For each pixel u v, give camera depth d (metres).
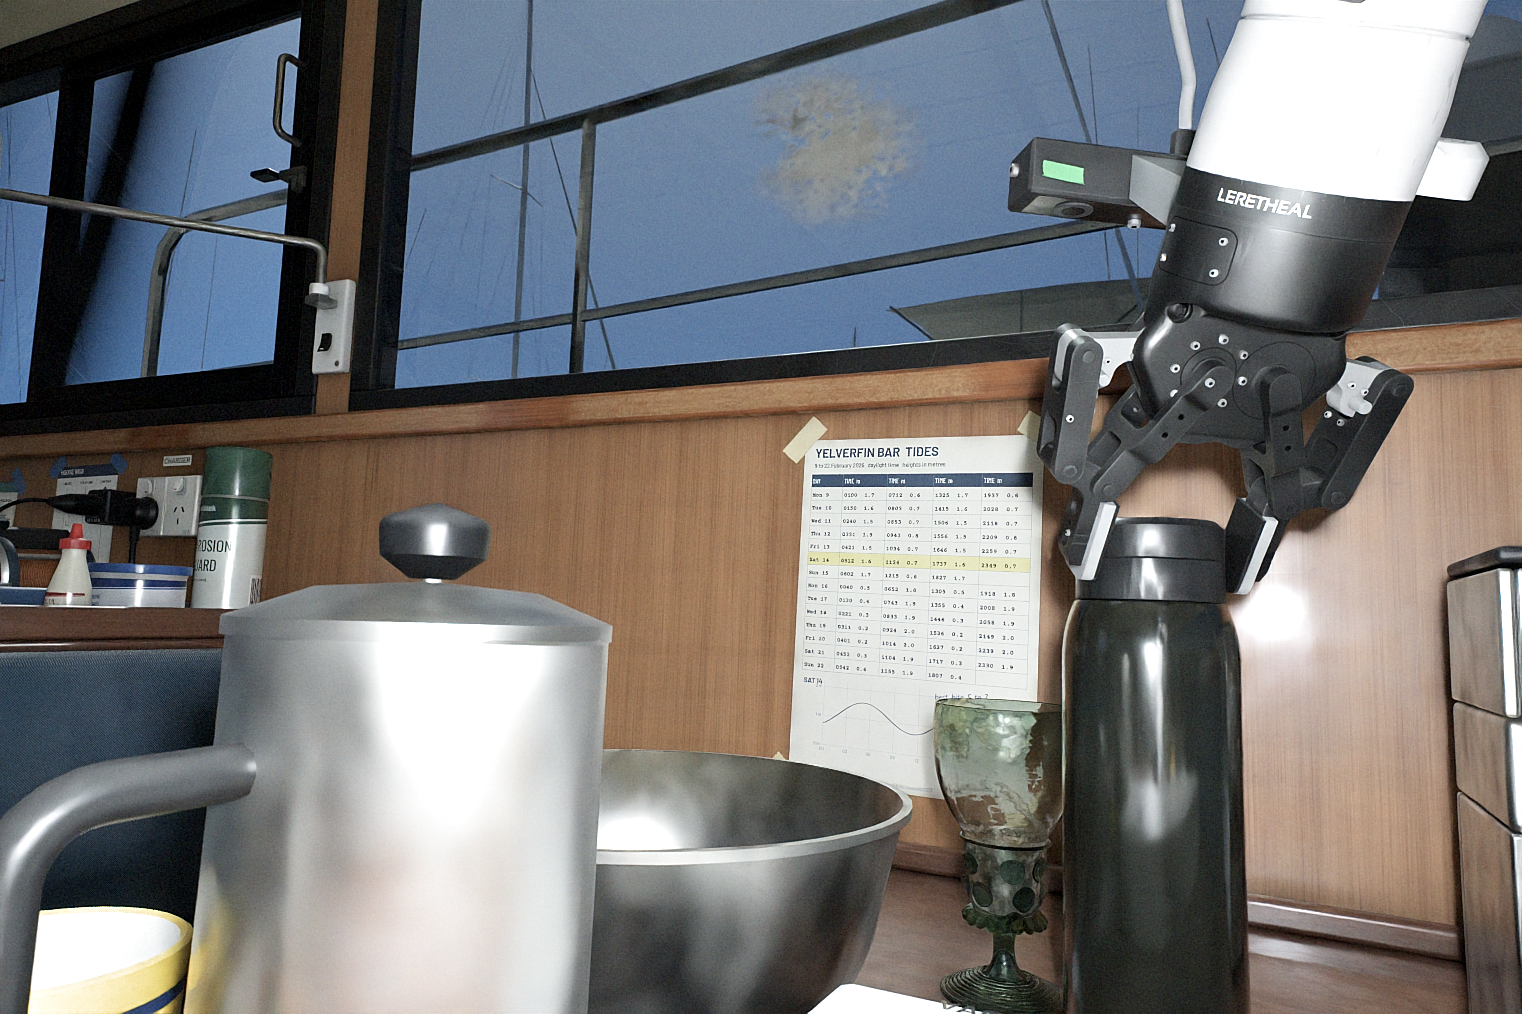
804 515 0.887
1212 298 0.358
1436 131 0.332
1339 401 0.400
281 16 1.305
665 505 0.953
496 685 0.227
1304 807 0.696
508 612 0.240
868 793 0.495
